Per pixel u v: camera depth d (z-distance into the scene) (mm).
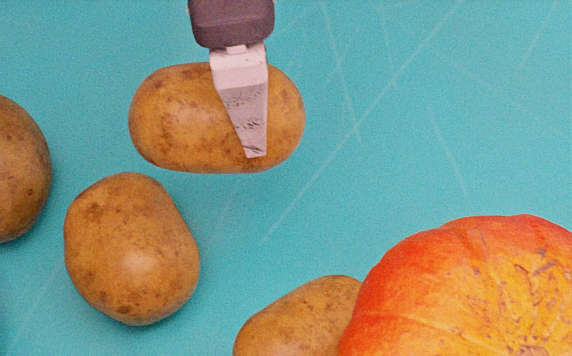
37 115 1061
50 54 1085
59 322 983
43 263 1005
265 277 989
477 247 862
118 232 942
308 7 1089
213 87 869
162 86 870
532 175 1011
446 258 854
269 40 1077
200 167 870
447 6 1081
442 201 1006
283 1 1093
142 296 931
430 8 1081
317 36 1076
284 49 1073
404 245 875
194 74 880
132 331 977
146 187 969
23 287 997
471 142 1026
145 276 930
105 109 1059
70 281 997
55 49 1086
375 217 1004
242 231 1006
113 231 943
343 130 1038
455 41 1066
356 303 877
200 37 799
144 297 932
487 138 1027
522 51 1058
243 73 799
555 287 858
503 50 1060
